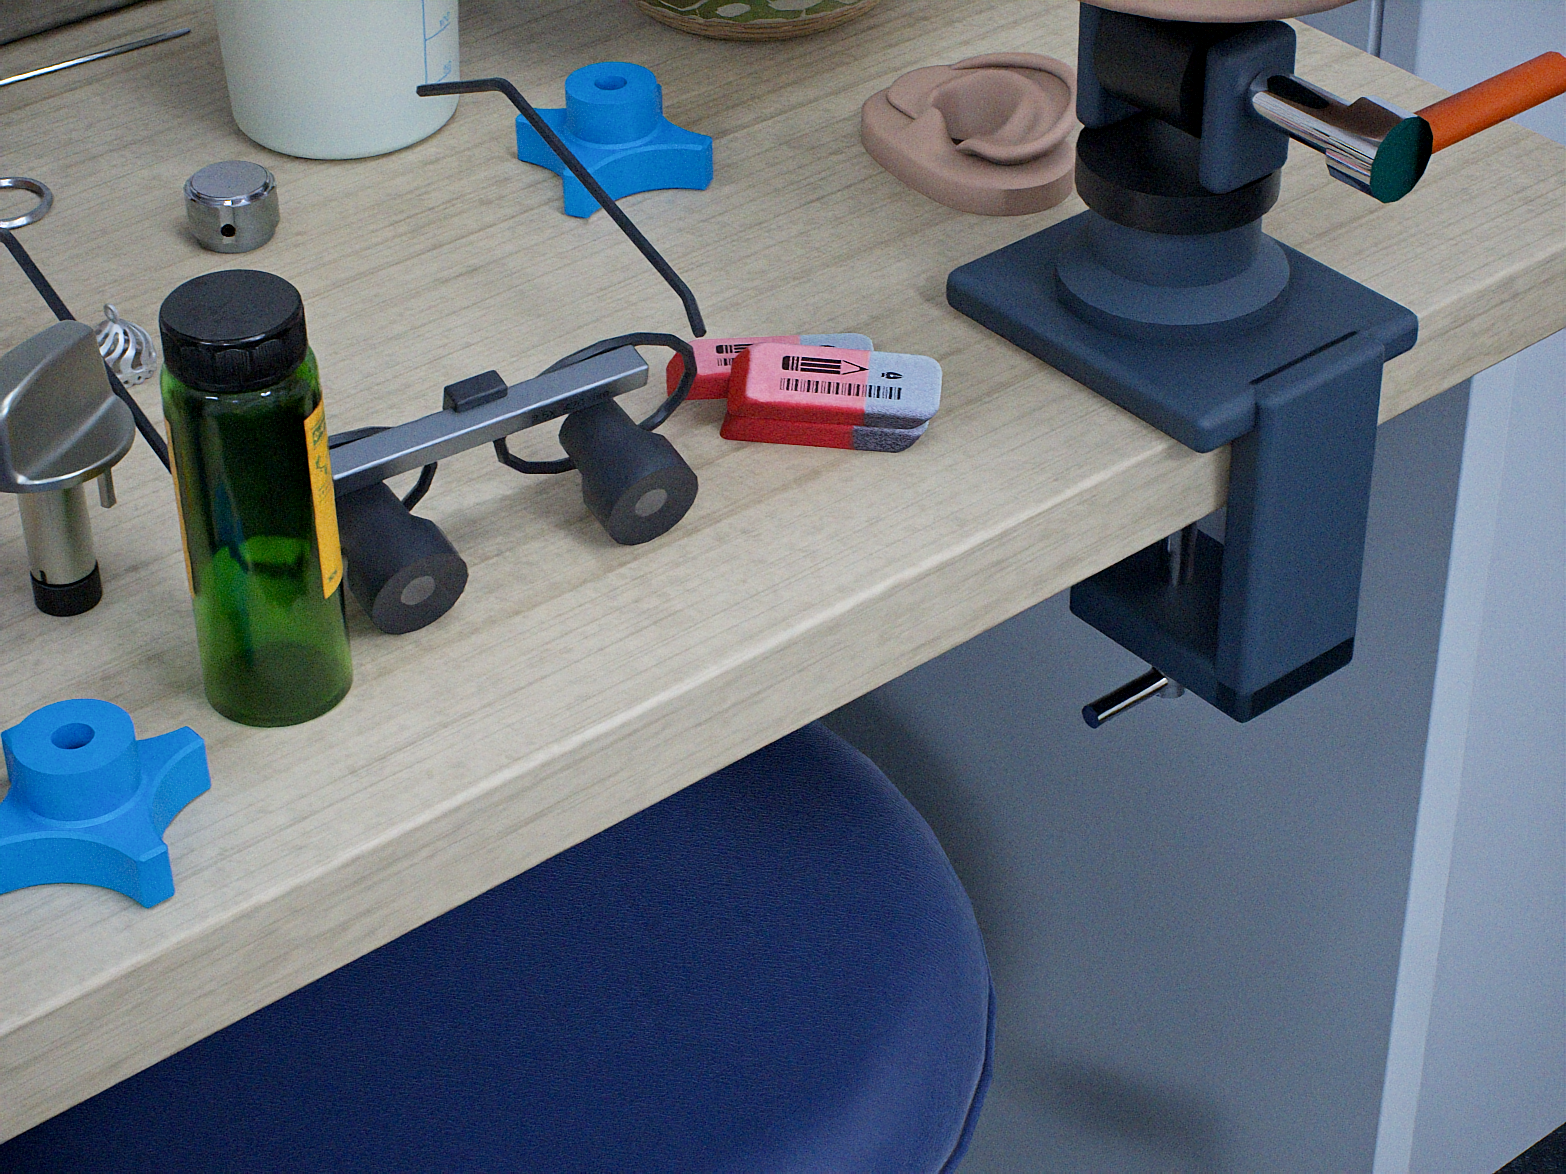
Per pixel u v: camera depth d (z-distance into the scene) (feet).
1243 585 2.809
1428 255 2.955
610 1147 3.183
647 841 3.543
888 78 3.241
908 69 3.256
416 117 3.119
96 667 2.497
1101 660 3.886
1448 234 2.984
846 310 2.894
